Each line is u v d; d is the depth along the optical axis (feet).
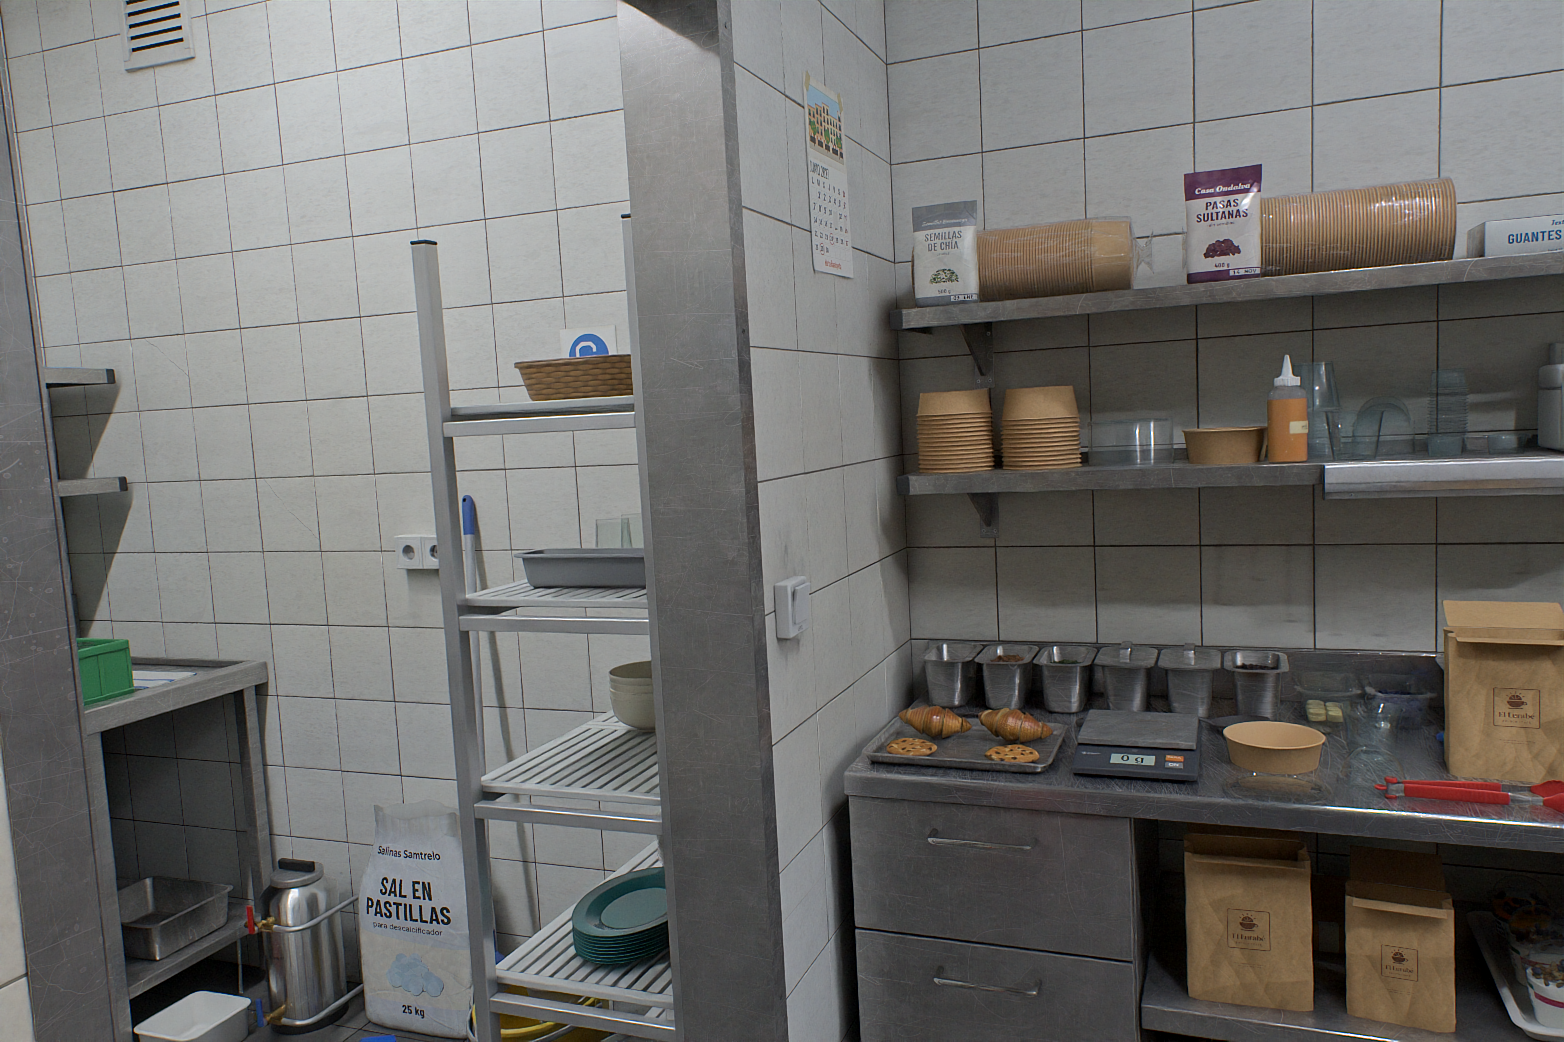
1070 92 7.260
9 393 2.144
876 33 7.451
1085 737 6.094
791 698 5.876
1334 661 7.016
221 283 9.984
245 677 10.050
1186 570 7.326
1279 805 5.422
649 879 7.171
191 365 10.217
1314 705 6.819
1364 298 6.791
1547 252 5.699
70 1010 2.243
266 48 9.519
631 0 5.260
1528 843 5.060
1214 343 7.116
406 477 9.499
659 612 5.568
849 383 6.835
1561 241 5.946
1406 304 6.716
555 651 9.155
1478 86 6.473
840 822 6.573
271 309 9.817
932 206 6.923
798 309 6.048
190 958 9.625
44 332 10.832
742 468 5.321
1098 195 7.267
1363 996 5.645
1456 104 6.519
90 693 8.967
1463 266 5.832
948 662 7.290
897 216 7.751
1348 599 7.004
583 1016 6.153
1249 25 6.852
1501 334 6.563
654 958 6.557
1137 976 5.894
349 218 9.411
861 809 6.242
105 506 10.803
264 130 9.624
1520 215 6.469
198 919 9.863
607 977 6.364
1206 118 6.993
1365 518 6.920
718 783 5.555
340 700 10.030
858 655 6.930
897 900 6.225
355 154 9.318
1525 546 6.638
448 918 9.160
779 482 5.761
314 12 9.303
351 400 9.617
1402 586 6.889
